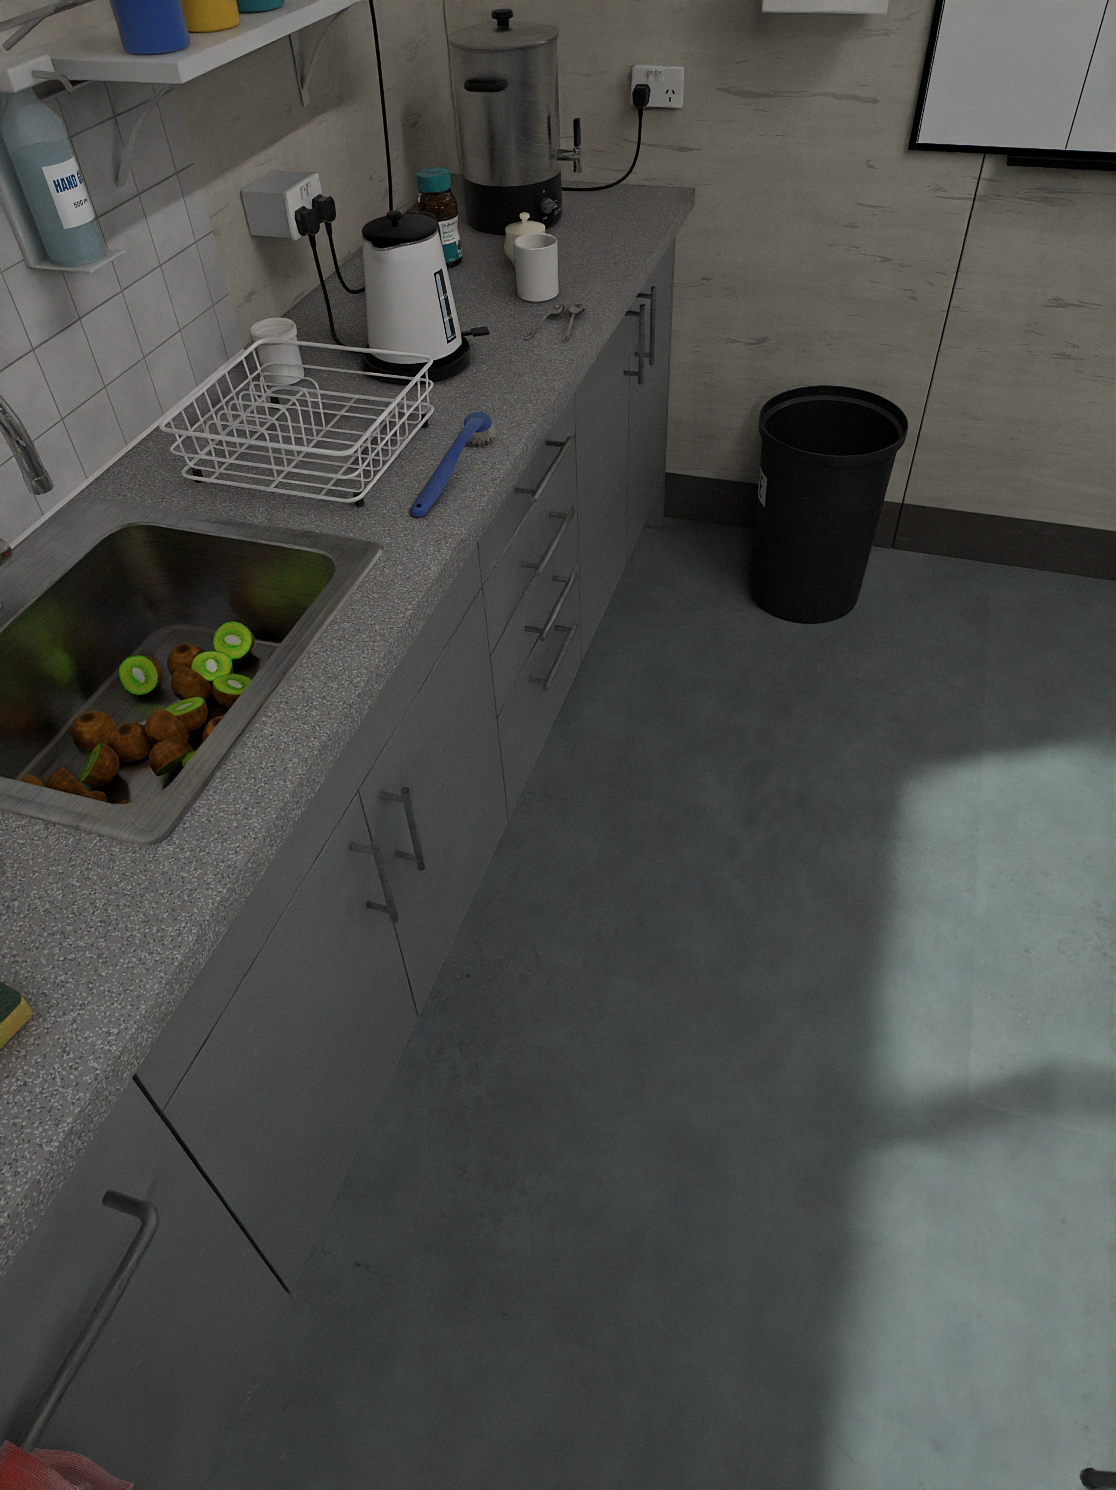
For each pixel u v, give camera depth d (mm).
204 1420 1220
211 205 1649
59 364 1398
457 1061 1803
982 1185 1618
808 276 2410
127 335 1511
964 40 2001
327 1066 1368
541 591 1900
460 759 1645
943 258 2293
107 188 1419
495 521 1584
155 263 1538
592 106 2301
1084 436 2467
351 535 1368
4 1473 721
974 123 2089
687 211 2277
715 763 2289
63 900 954
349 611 1250
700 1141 1686
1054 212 2166
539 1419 1419
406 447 1529
